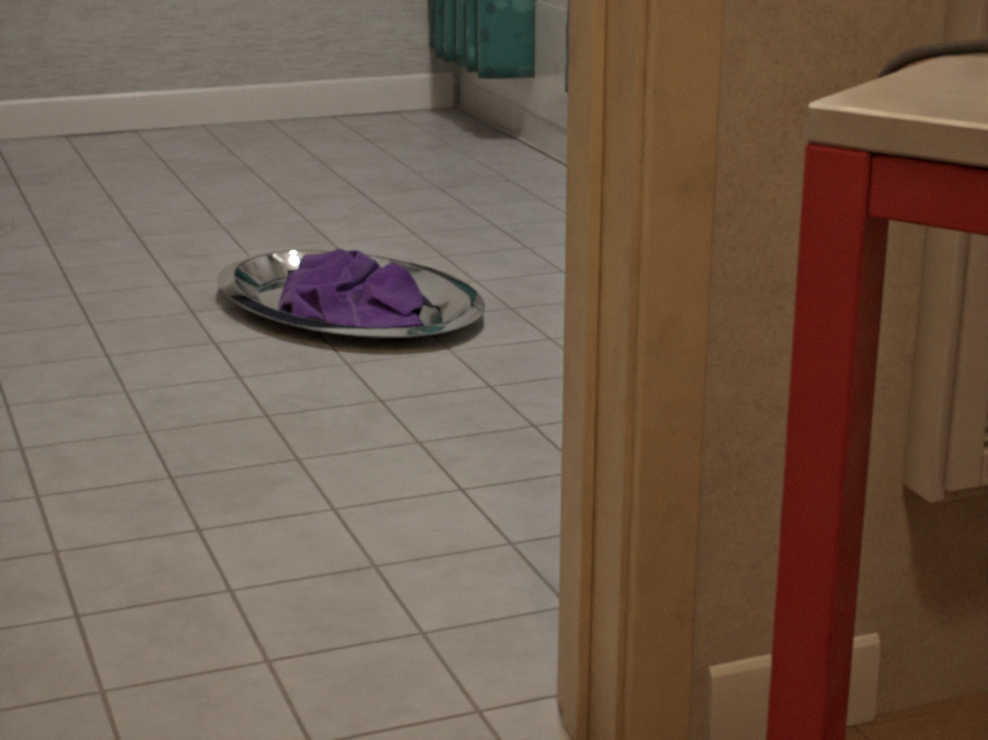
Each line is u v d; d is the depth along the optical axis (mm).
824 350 692
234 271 2659
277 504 1913
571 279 1342
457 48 3710
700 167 1244
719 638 1407
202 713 1497
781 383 1348
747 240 1294
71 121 3742
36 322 2519
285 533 1842
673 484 1325
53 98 3717
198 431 2117
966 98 676
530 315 2559
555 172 3433
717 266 1292
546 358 2378
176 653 1596
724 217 1280
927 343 1366
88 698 1520
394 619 1660
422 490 1951
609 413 1331
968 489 1398
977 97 678
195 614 1668
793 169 1289
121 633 1632
